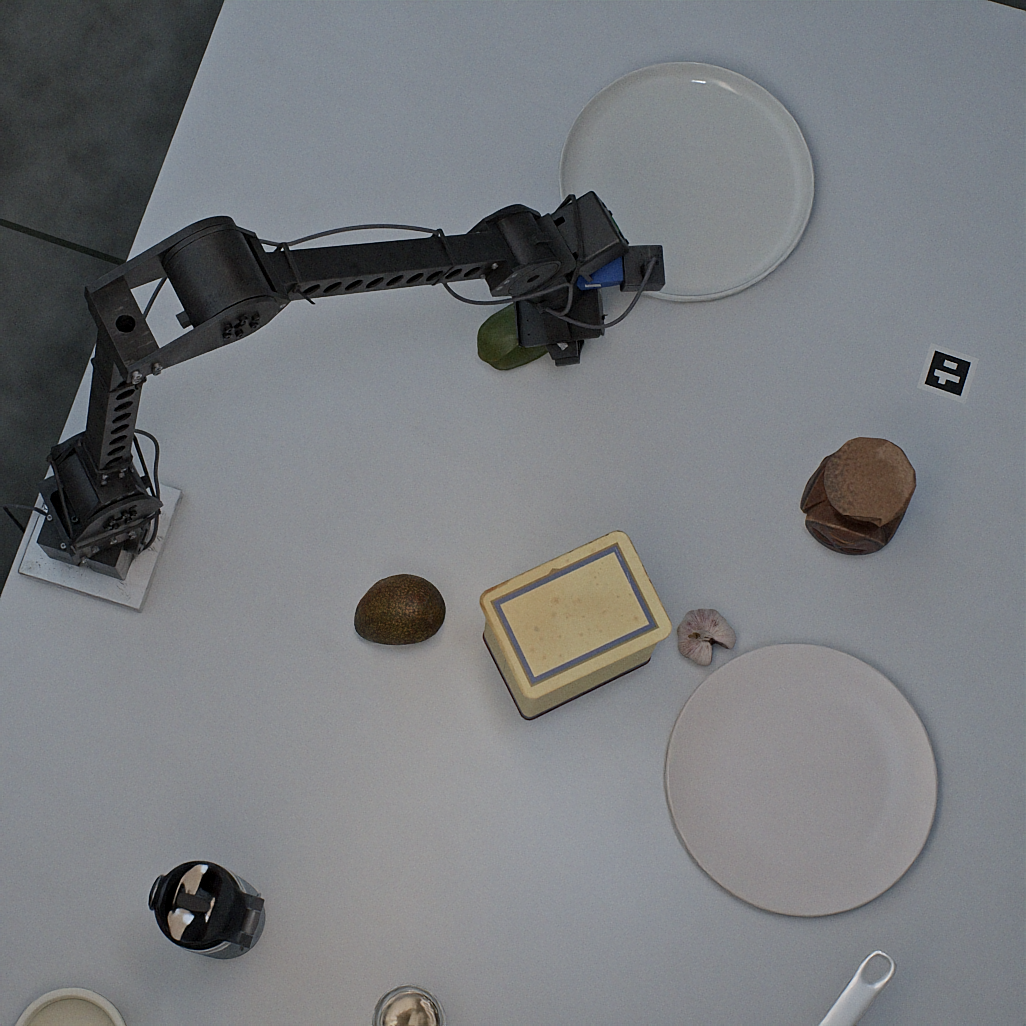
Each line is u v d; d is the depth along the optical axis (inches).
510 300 80.78
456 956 82.34
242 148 91.72
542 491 87.45
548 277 80.37
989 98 92.22
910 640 85.68
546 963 82.26
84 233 123.20
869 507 81.69
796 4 93.50
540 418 88.32
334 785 84.17
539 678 78.53
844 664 84.68
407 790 84.11
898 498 81.72
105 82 125.83
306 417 88.37
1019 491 87.37
